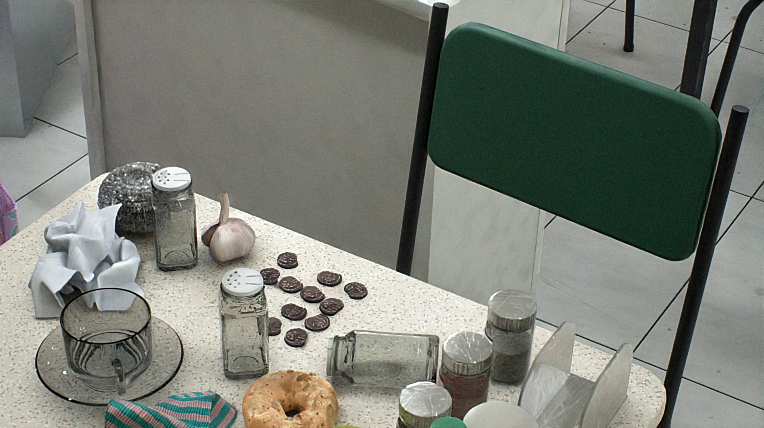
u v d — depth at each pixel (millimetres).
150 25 2476
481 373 1359
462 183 2279
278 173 2443
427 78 1936
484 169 1929
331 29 2218
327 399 1381
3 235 2626
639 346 2663
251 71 2371
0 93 3099
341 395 1427
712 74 3474
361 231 2381
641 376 1463
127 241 1573
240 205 2544
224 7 2343
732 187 3089
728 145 1724
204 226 1644
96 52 2601
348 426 1315
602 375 1322
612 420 1410
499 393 1436
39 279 1501
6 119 3135
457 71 1902
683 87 2901
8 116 3131
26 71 3144
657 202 1800
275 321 1508
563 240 2918
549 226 2955
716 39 3617
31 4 3156
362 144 2288
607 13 3707
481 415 1241
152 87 2548
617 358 1350
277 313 1525
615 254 2886
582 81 1803
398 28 2134
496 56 1861
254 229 1643
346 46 2215
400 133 2227
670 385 1880
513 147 1892
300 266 1591
